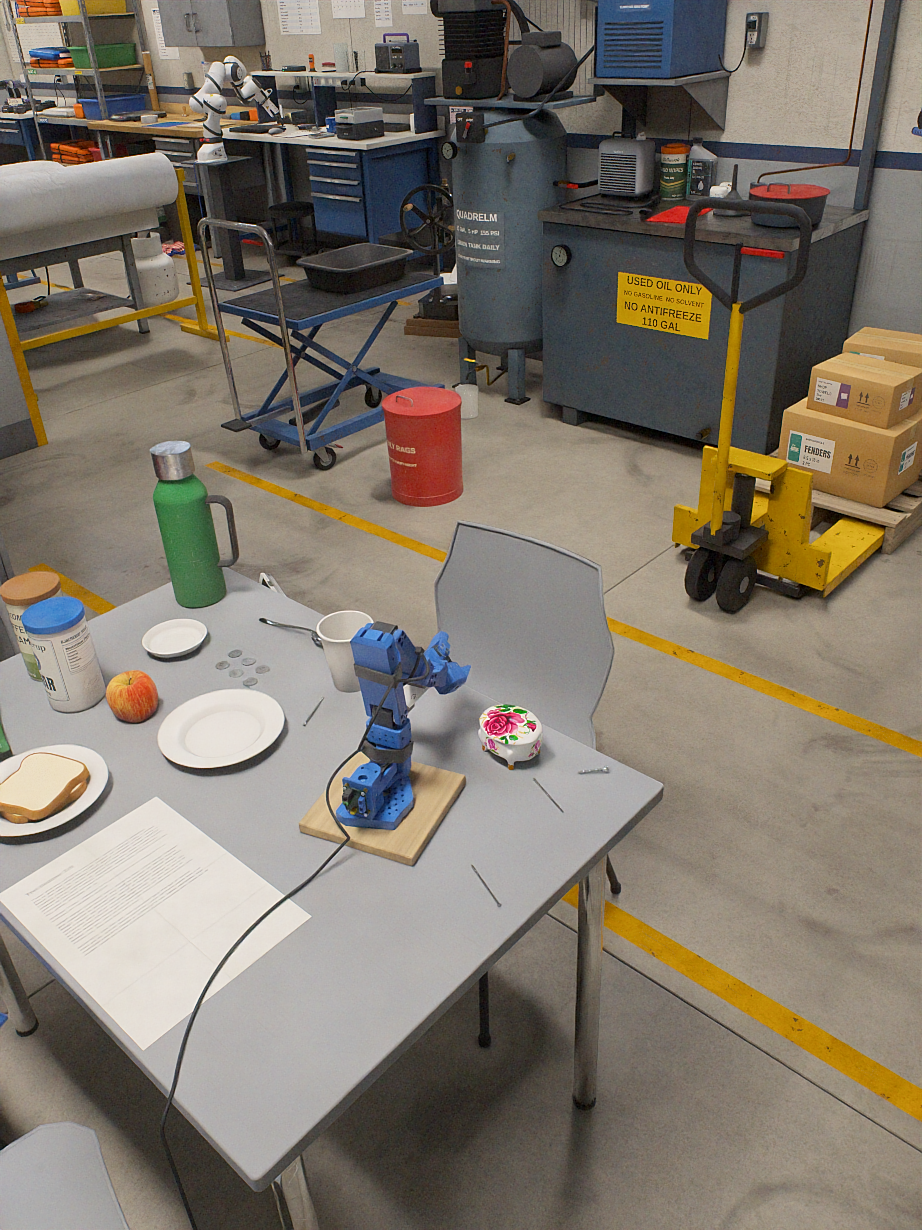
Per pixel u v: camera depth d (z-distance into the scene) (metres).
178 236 8.144
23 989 1.898
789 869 2.208
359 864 1.289
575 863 1.274
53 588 1.606
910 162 3.687
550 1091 1.789
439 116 6.548
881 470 3.351
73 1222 1.189
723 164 4.162
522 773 1.424
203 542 1.792
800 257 2.453
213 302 3.972
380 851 1.291
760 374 3.748
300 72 6.933
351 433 4.169
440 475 3.785
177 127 7.442
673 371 3.997
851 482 3.445
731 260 3.636
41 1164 1.237
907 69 3.568
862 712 2.662
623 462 4.112
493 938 1.179
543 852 1.292
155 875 1.288
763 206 2.463
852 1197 1.612
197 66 7.983
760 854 2.249
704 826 2.331
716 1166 1.664
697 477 3.957
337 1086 1.028
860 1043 1.843
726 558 3.062
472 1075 1.822
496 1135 1.725
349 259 4.335
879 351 3.593
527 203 4.303
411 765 1.375
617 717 2.690
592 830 1.322
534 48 3.987
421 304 5.716
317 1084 1.031
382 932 1.194
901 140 3.677
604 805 1.361
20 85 9.581
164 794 1.419
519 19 4.258
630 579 3.306
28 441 4.493
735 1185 1.636
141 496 4.035
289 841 1.329
